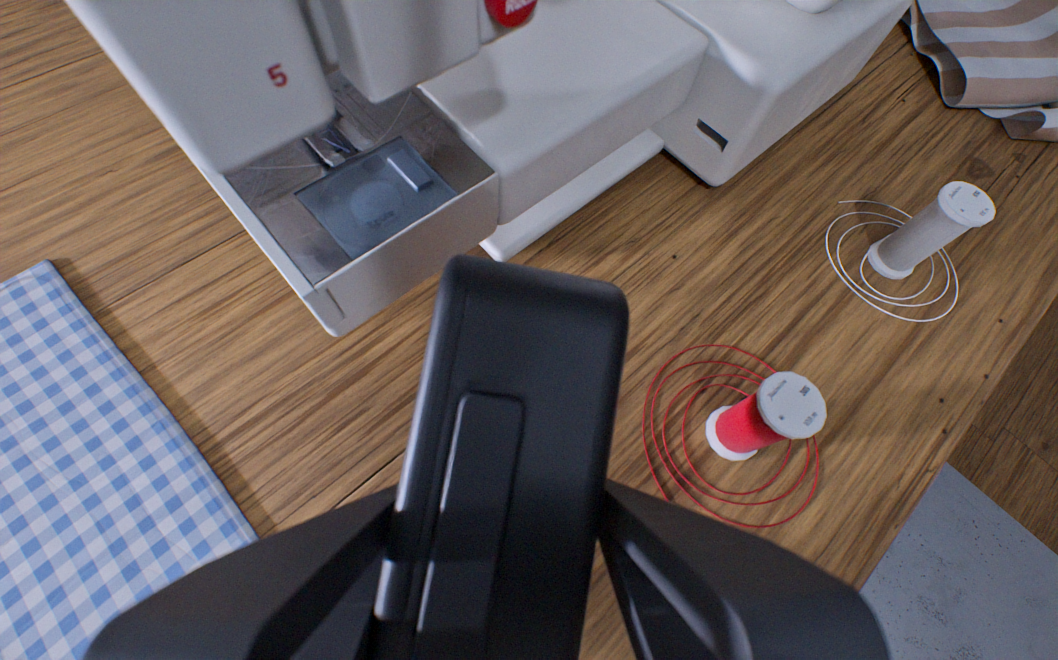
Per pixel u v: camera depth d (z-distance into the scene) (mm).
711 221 300
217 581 72
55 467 212
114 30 71
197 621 62
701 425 244
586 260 281
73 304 243
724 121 263
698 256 288
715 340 265
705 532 91
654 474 232
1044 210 327
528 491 105
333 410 233
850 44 265
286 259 170
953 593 397
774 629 64
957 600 395
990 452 1045
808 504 232
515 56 224
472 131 202
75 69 311
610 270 279
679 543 87
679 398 249
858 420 252
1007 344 279
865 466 242
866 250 300
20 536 200
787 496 233
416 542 102
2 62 309
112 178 278
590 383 109
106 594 194
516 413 104
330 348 246
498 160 198
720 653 69
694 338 265
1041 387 1122
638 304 271
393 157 189
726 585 71
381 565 110
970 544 415
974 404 261
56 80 306
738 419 215
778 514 229
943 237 258
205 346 241
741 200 309
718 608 69
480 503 102
